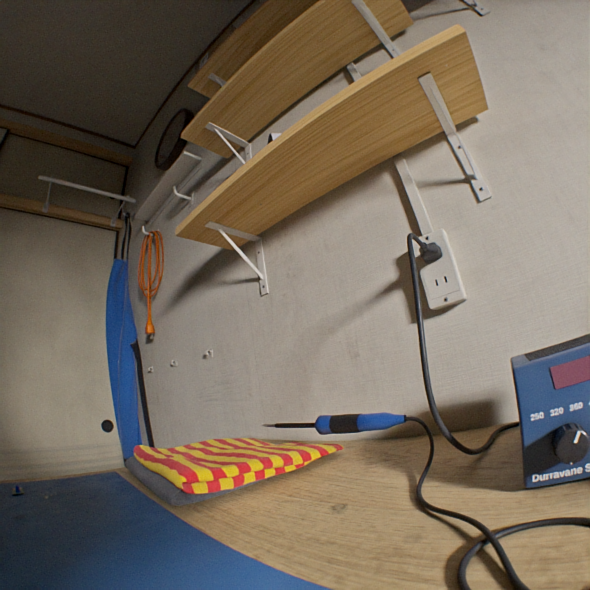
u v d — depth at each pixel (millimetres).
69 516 160
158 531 160
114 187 1476
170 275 878
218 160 770
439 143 364
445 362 340
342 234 468
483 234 320
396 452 300
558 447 106
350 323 442
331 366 456
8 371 829
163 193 949
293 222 543
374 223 430
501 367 290
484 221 319
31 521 133
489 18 287
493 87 301
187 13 863
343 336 447
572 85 218
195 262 775
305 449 318
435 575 86
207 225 510
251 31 540
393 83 268
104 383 1173
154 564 115
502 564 72
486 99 282
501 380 288
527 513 102
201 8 857
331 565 115
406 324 382
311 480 265
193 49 1062
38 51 733
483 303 315
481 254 321
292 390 503
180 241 858
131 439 911
